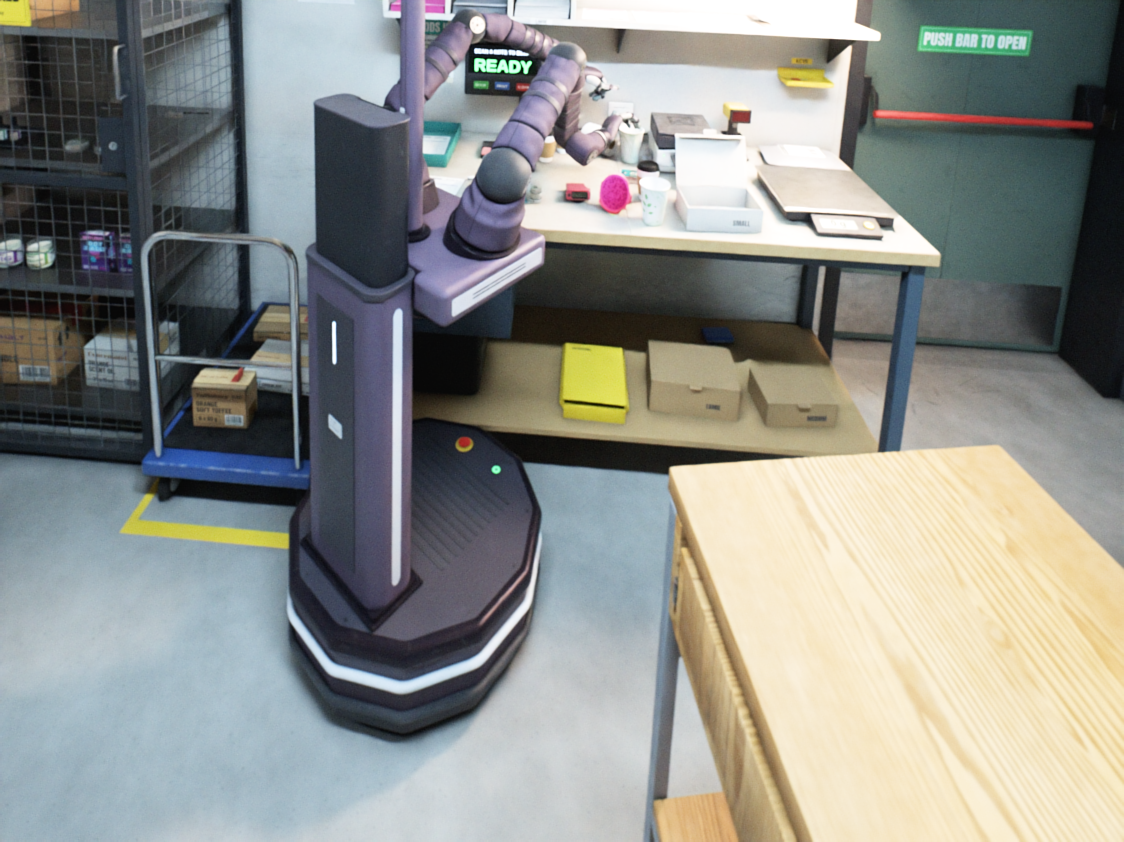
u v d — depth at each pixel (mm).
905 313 1710
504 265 1373
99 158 1947
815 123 2310
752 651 678
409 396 1345
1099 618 722
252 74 2436
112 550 1733
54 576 1663
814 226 1734
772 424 1933
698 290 2456
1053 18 2442
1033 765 595
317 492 1453
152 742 1347
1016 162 2532
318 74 2420
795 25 2087
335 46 2400
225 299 2586
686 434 1895
